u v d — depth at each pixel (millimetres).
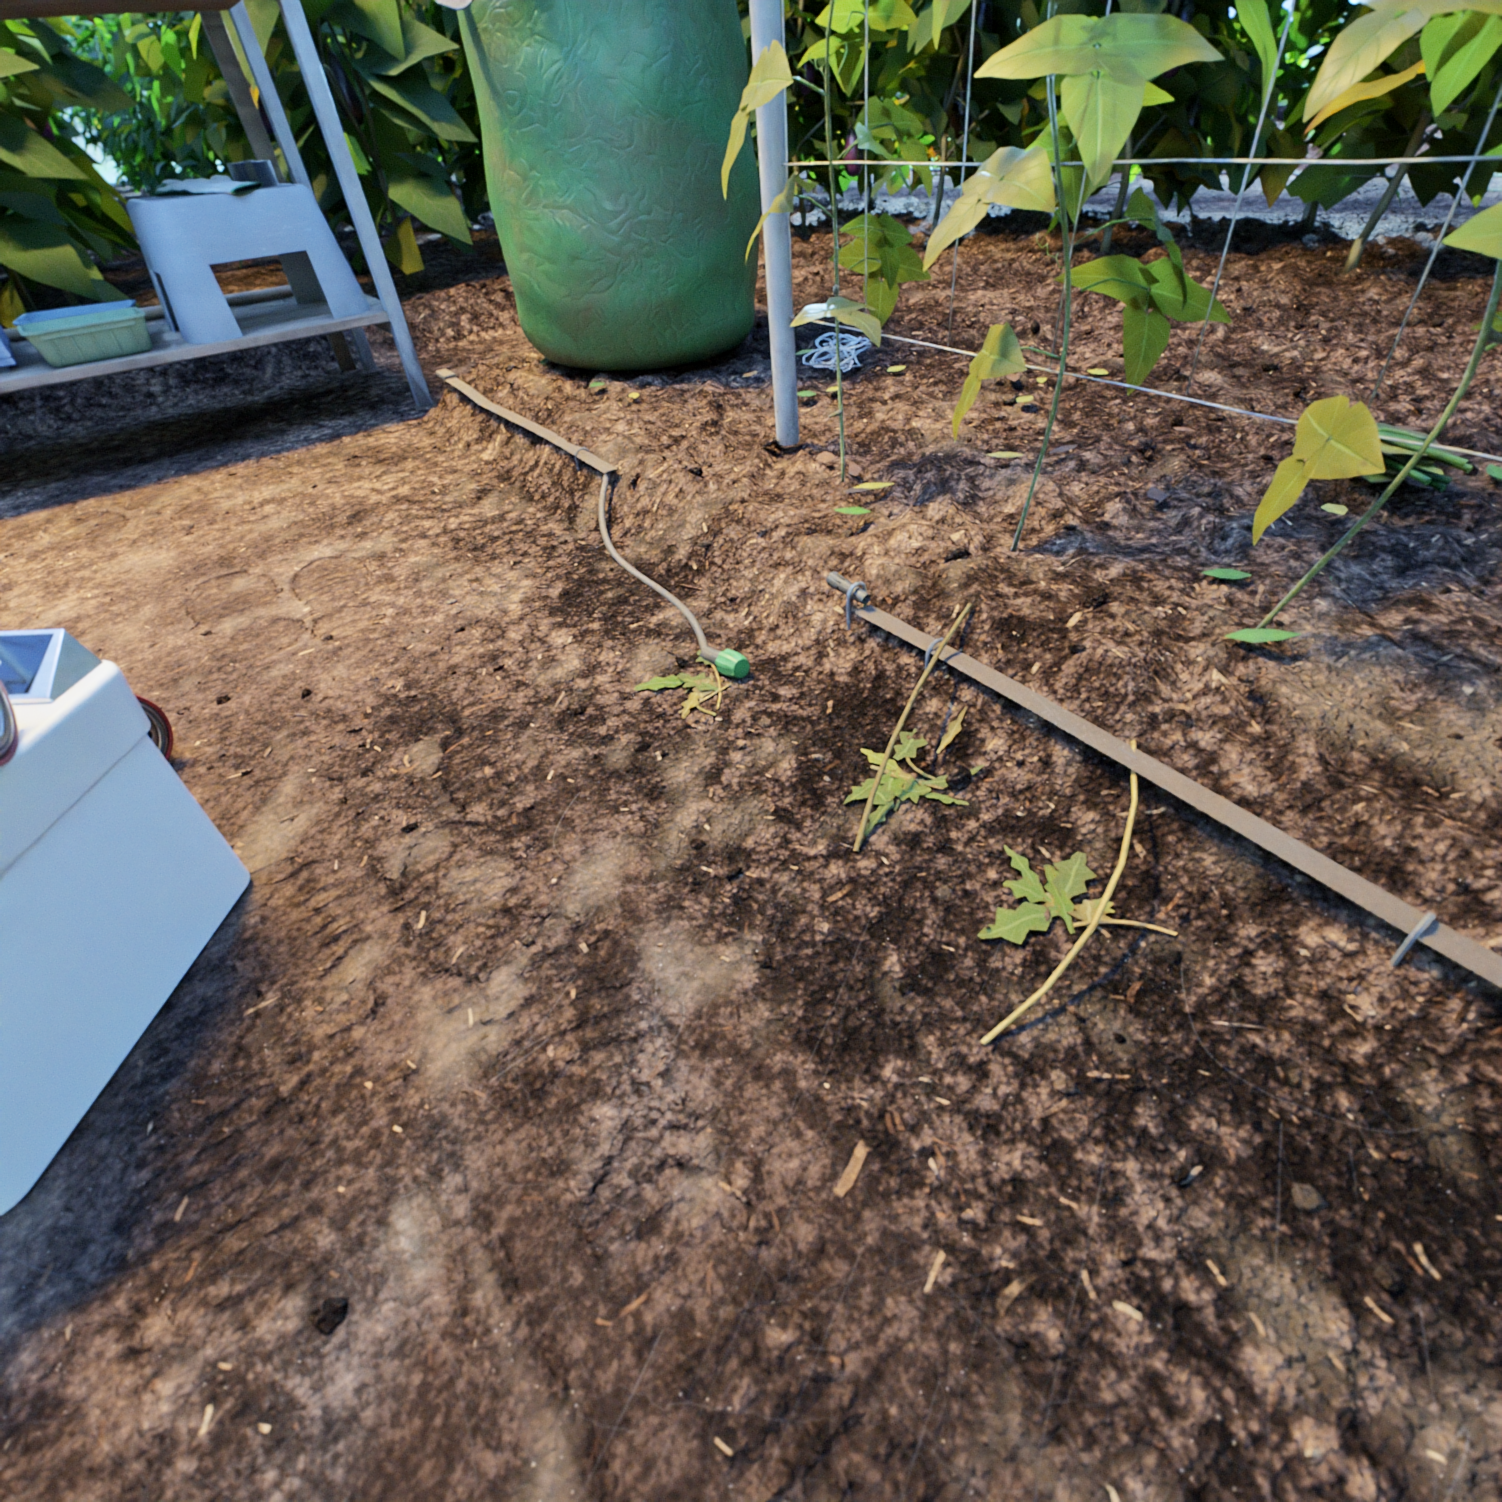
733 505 1047
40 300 2901
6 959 480
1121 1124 478
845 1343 404
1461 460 853
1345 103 1513
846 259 1029
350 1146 501
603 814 719
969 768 710
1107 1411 377
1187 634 698
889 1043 530
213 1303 440
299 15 1392
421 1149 496
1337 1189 444
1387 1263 416
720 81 1272
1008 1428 375
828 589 892
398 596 1081
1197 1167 456
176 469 1578
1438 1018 481
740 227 1402
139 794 573
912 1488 362
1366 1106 475
